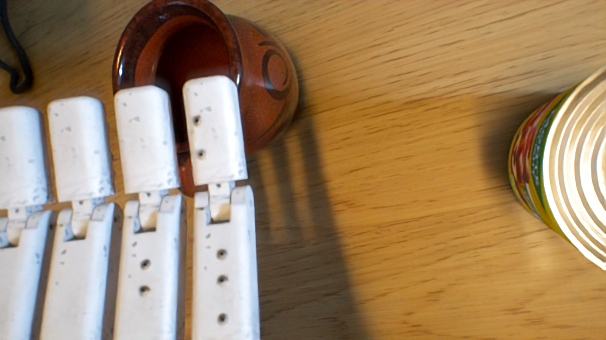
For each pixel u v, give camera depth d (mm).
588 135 122
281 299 275
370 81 248
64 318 98
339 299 260
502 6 219
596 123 121
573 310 211
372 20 246
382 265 249
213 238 102
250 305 96
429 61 235
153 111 107
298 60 265
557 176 125
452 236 233
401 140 242
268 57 208
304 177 266
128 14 318
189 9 191
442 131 233
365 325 254
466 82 227
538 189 140
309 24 262
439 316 237
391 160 245
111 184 115
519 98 218
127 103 107
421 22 235
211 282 97
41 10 357
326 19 257
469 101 227
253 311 98
